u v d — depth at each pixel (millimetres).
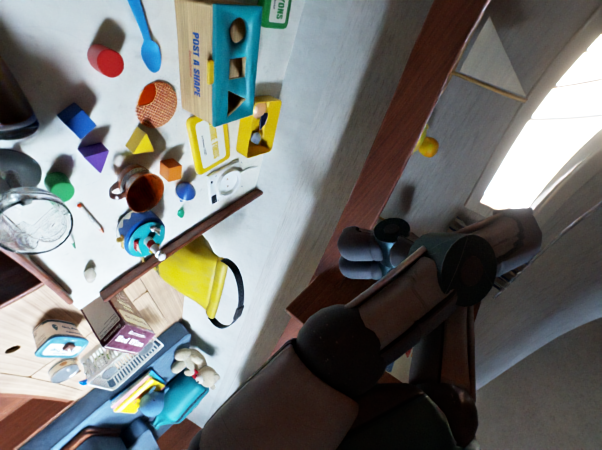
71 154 381
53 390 846
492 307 706
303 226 871
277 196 867
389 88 577
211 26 345
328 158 736
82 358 874
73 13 295
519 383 669
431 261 58
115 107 397
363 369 53
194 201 695
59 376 790
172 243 704
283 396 52
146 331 737
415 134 438
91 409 970
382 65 562
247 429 51
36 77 300
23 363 696
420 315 55
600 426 470
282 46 601
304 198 829
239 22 409
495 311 707
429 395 54
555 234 547
